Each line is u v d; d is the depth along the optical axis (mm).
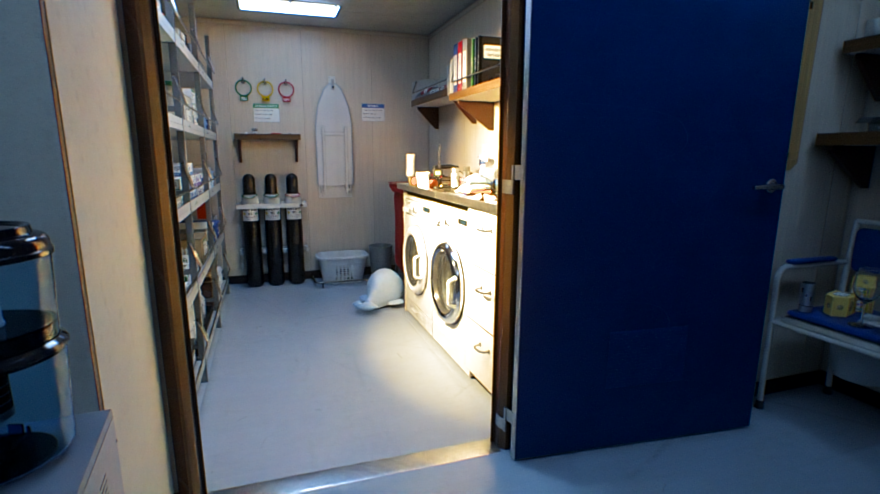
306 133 4364
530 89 1596
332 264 4337
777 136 1842
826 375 2402
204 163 3075
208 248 3301
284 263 4520
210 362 2750
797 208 2231
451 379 2560
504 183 1764
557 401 1855
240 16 3909
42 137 868
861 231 2207
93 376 968
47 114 864
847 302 2005
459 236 2556
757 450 1943
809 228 2281
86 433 716
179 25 3899
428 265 3090
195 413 1602
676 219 1815
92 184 1020
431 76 4546
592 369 1862
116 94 1229
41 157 873
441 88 3683
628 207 1760
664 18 1650
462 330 2600
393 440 2009
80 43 1003
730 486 1730
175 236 1483
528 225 1688
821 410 2251
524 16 1632
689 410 2007
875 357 1808
